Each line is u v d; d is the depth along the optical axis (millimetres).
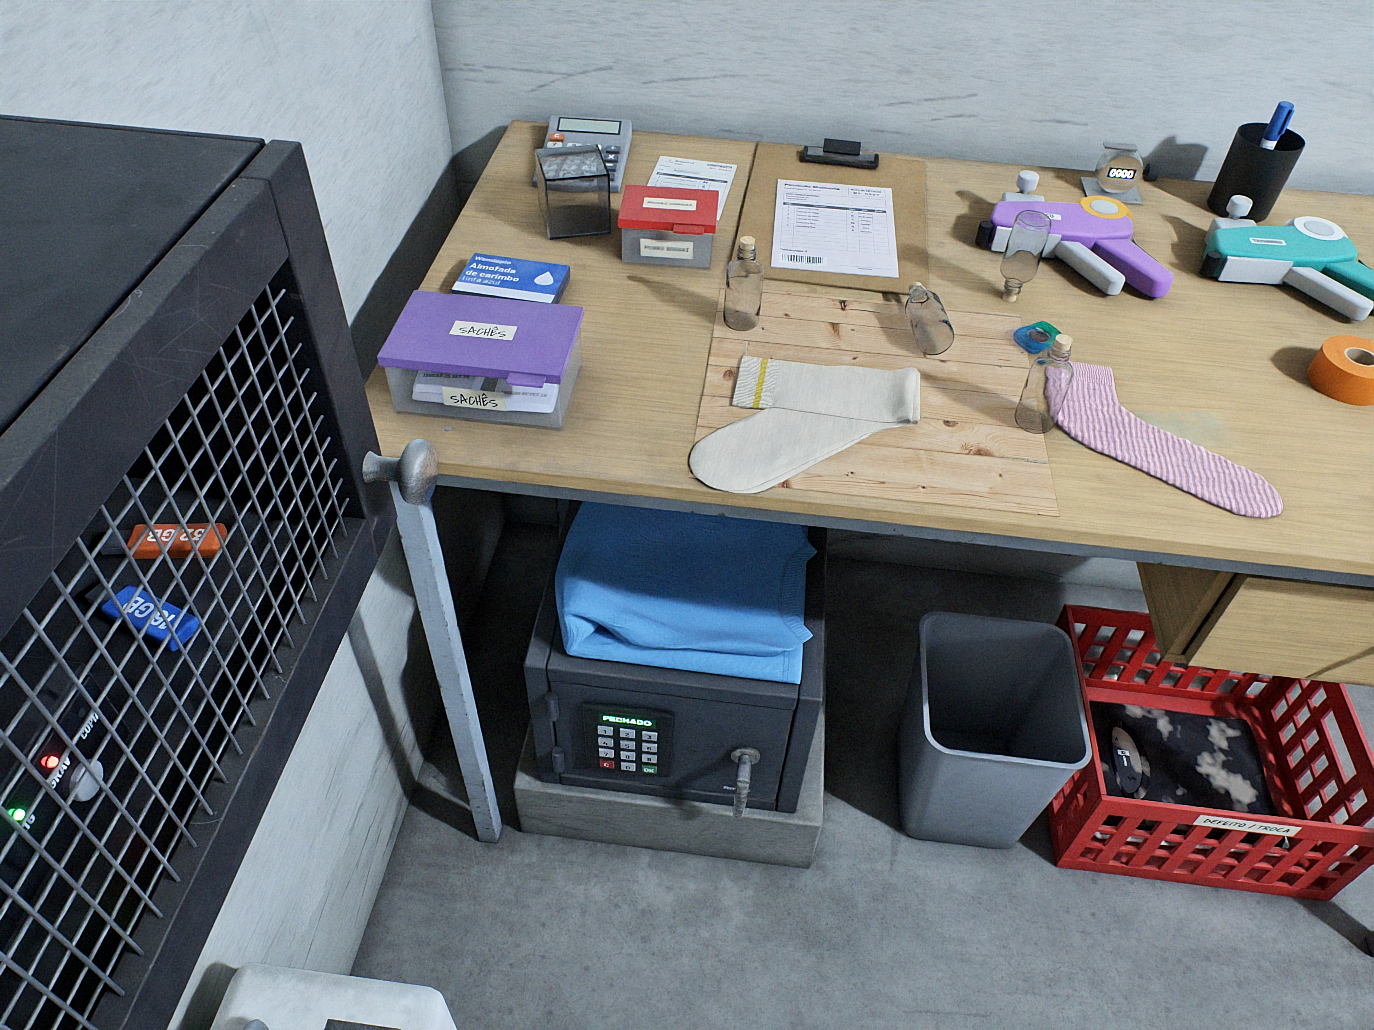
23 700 350
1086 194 1300
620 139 1330
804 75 1325
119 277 297
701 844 1520
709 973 1429
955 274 1161
